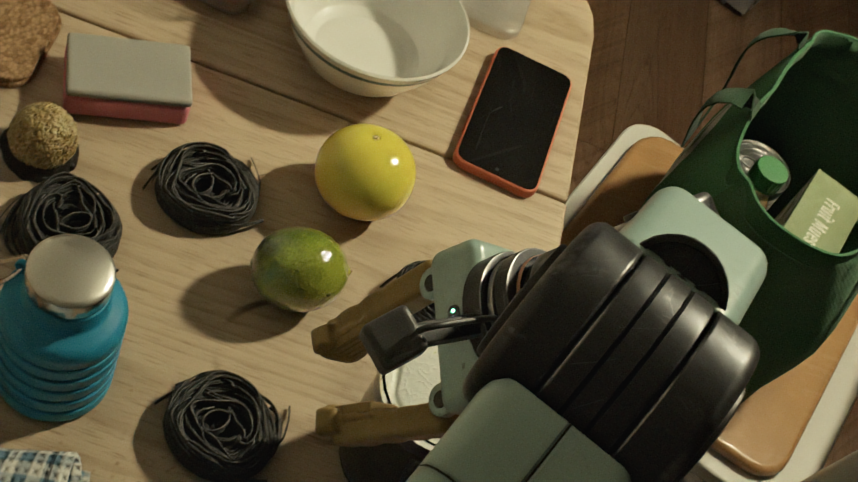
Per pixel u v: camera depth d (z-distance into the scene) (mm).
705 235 450
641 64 2361
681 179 1227
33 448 776
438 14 1058
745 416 1350
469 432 376
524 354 378
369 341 598
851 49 1337
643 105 2297
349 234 951
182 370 841
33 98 925
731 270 441
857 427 2032
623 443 375
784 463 1333
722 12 2537
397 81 973
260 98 997
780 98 1413
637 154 1522
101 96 914
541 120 1073
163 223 902
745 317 1211
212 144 928
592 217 1439
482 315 621
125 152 925
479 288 640
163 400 824
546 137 1063
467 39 1022
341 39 1048
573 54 1150
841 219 1249
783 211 1313
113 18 994
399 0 1071
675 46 2424
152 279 873
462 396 647
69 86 907
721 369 377
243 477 802
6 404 787
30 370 741
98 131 928
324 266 859
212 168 923
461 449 375
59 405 770
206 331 864
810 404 1390
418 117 1041
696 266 421
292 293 857
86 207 873
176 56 955
